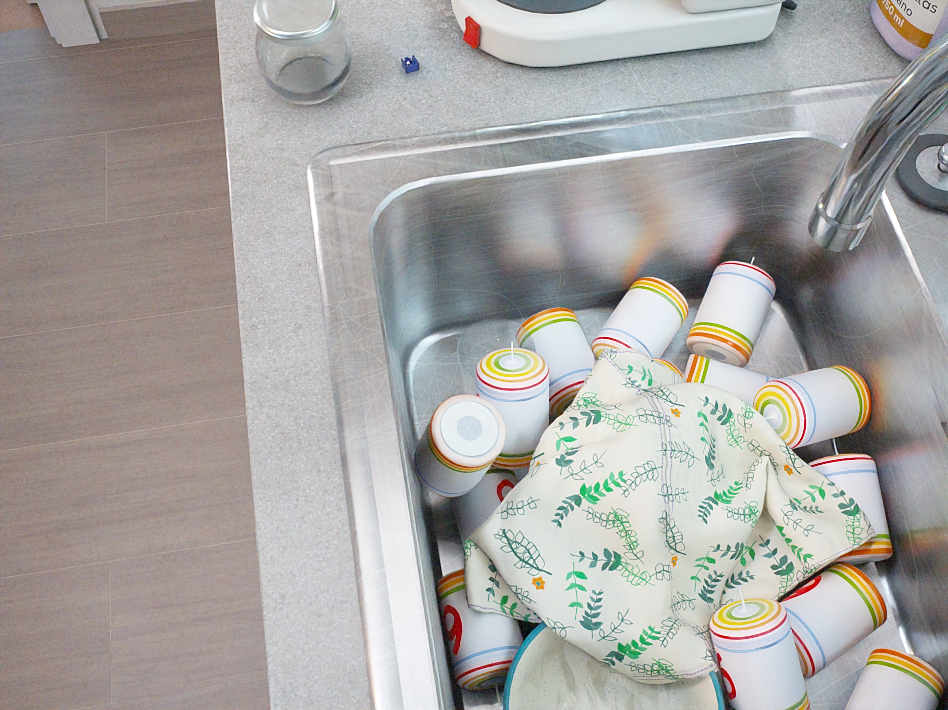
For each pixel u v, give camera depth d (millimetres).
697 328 924
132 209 1912
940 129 839
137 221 1900
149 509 1640
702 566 819
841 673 827
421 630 647
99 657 1532
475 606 782
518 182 829
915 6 837
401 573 664
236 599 1574
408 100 852
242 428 1707
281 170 818
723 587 831
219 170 1956
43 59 2085
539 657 796
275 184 811
